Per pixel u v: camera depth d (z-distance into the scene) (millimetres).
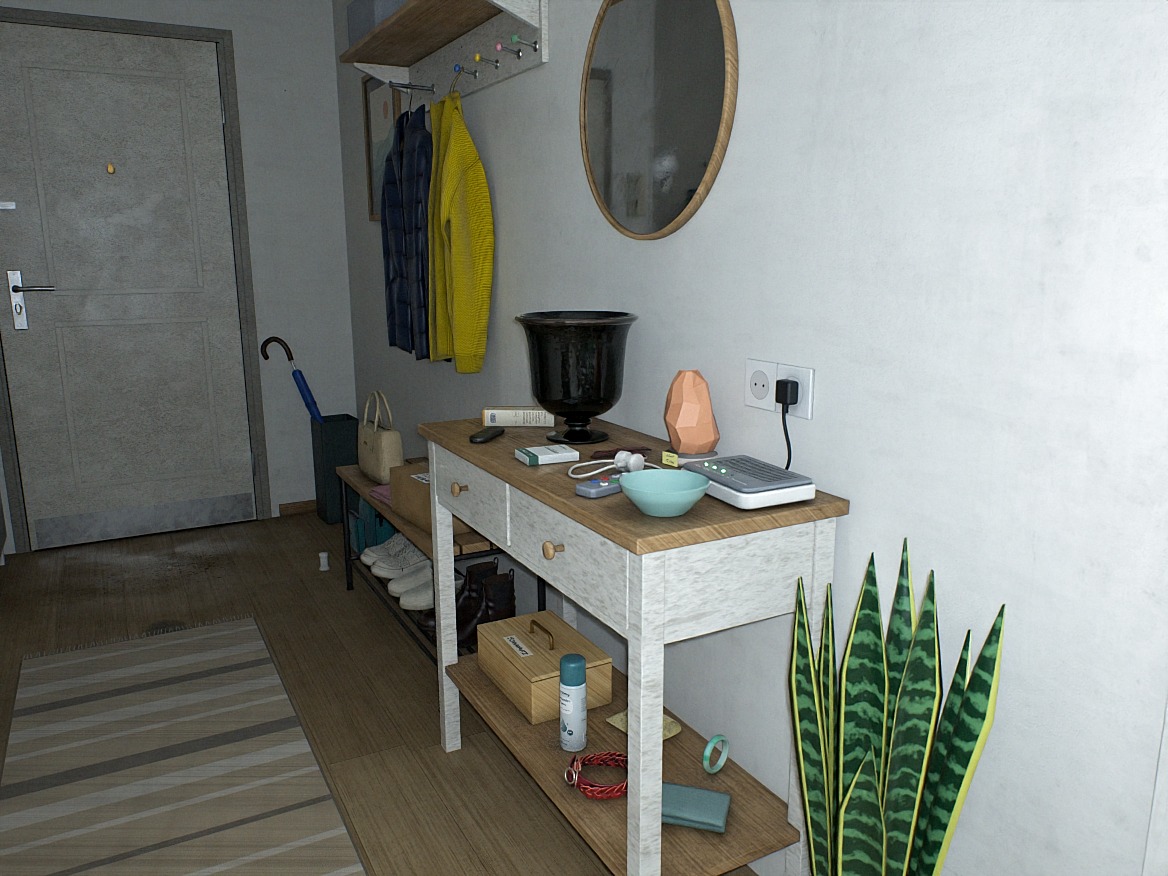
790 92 1410
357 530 3426
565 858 1757
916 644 1042
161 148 3537
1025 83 1060
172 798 1950
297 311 3923
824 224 1374
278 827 1850
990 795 1212
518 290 2400
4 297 3378
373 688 2446
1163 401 959
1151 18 930
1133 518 1001
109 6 3391
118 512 3701
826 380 1406
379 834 1833
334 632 2808
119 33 3401
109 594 3132
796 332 1455
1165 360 953
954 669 1243
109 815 1893
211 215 3666
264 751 2132
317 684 2471
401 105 3102
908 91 1210
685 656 1854
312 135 3821
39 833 1835
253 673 2528
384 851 1781
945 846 1125
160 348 3665
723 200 1586
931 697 1063
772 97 1447
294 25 3710
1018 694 1156
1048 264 1058
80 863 1744
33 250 3395
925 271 1216
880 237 1279
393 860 1754
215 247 3695
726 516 1289
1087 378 1031
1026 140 1067
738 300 1579
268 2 3648
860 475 1363
